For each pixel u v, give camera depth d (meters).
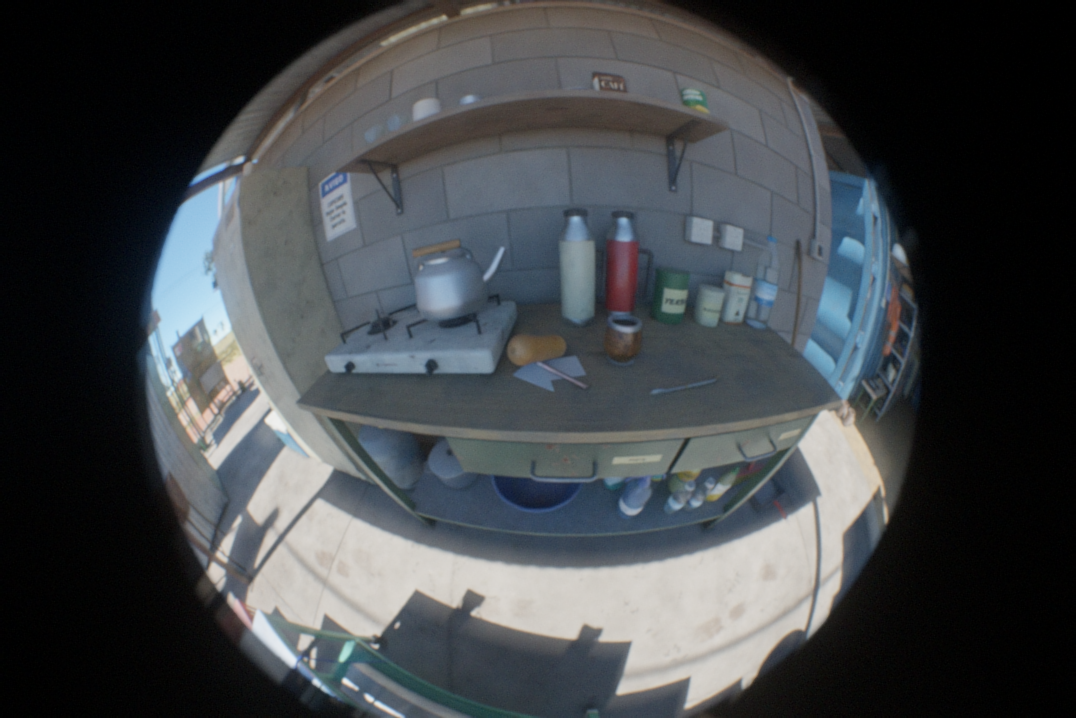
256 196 0.266
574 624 0.526
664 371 0.429
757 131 0.258
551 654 0.410
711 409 0.328
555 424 0.347
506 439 0.355
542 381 0.436
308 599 0.360
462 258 0.456
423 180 0.577
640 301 0.756
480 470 0.486
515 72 0.331
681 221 0.576
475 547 0.853
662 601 0.532
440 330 0.508
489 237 0.689
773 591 0.290
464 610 0.586
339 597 0.471
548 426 0.345
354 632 0.329
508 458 0.443
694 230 0.547
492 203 0.625
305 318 0.708
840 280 0.695
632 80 0.302
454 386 0.445
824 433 0.852
